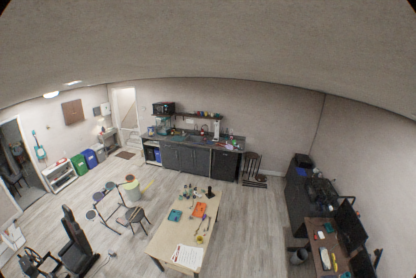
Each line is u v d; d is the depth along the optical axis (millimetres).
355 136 1530
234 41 204
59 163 2409
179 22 130
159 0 78
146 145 3760
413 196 439
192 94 3293
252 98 2989
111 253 1488
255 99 2981
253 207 2653
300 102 2725
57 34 78
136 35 158
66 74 356
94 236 1713
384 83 161
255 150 3476
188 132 3727
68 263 1020
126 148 4682
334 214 1261
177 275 1445
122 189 2878
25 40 50
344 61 160
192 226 1510
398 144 734
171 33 168
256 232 2124
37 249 1005
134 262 1511
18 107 1347
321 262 949
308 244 1603
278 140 3215
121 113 4404
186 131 3730
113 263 1408
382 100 408
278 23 110
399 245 401
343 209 1205
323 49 146
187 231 1443
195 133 3687
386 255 498
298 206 2050
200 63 549
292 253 1679
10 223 984
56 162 2420
